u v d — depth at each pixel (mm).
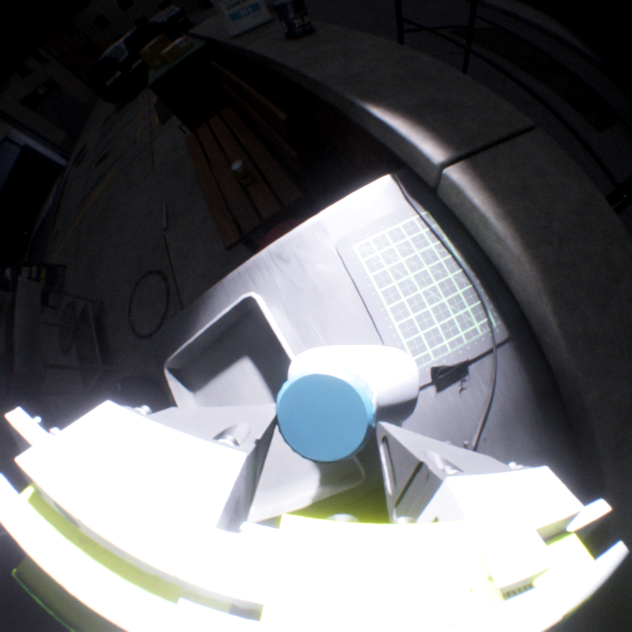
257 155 969
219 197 984
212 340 371
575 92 823
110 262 1923
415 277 306
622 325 155
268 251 376
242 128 1048
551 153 209
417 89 287
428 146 268
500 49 1108
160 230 1722
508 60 1075
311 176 1326
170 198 1766
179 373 377
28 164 3284
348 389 83
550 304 200
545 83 943
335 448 82
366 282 324
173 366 368
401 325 303
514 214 224
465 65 752
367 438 80
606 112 693
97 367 1452
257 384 343
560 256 199
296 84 502
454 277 291
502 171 233
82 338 1656
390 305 310
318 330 335
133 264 1770
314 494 278
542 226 210
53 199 3873
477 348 270
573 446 197
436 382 281
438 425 271
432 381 283
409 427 282
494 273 277
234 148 1028
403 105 289
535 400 234
